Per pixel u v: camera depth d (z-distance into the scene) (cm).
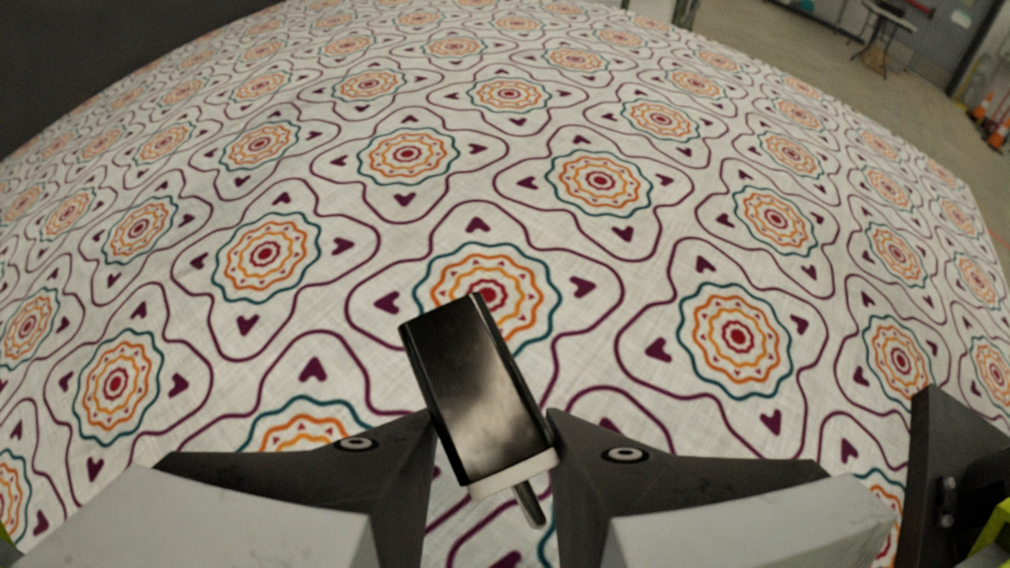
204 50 45.6
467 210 23.4
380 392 16.5
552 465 7.5
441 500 13.9
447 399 7.9
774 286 20.5
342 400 16.2
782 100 37.2
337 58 38.4
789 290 20.3
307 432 15.2
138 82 41.1
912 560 9.5
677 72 38.2
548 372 17.3
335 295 19.5
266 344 17.6
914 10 337.9
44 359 15.6
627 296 19.9
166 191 24.9
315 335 18.1
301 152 27.2
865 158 31.4
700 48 44.8
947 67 344.7
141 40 42.9
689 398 16.5
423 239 21.9
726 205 24.6
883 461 13.6
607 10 52.1
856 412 15.4
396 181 25.0
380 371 17.1
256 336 17.9
